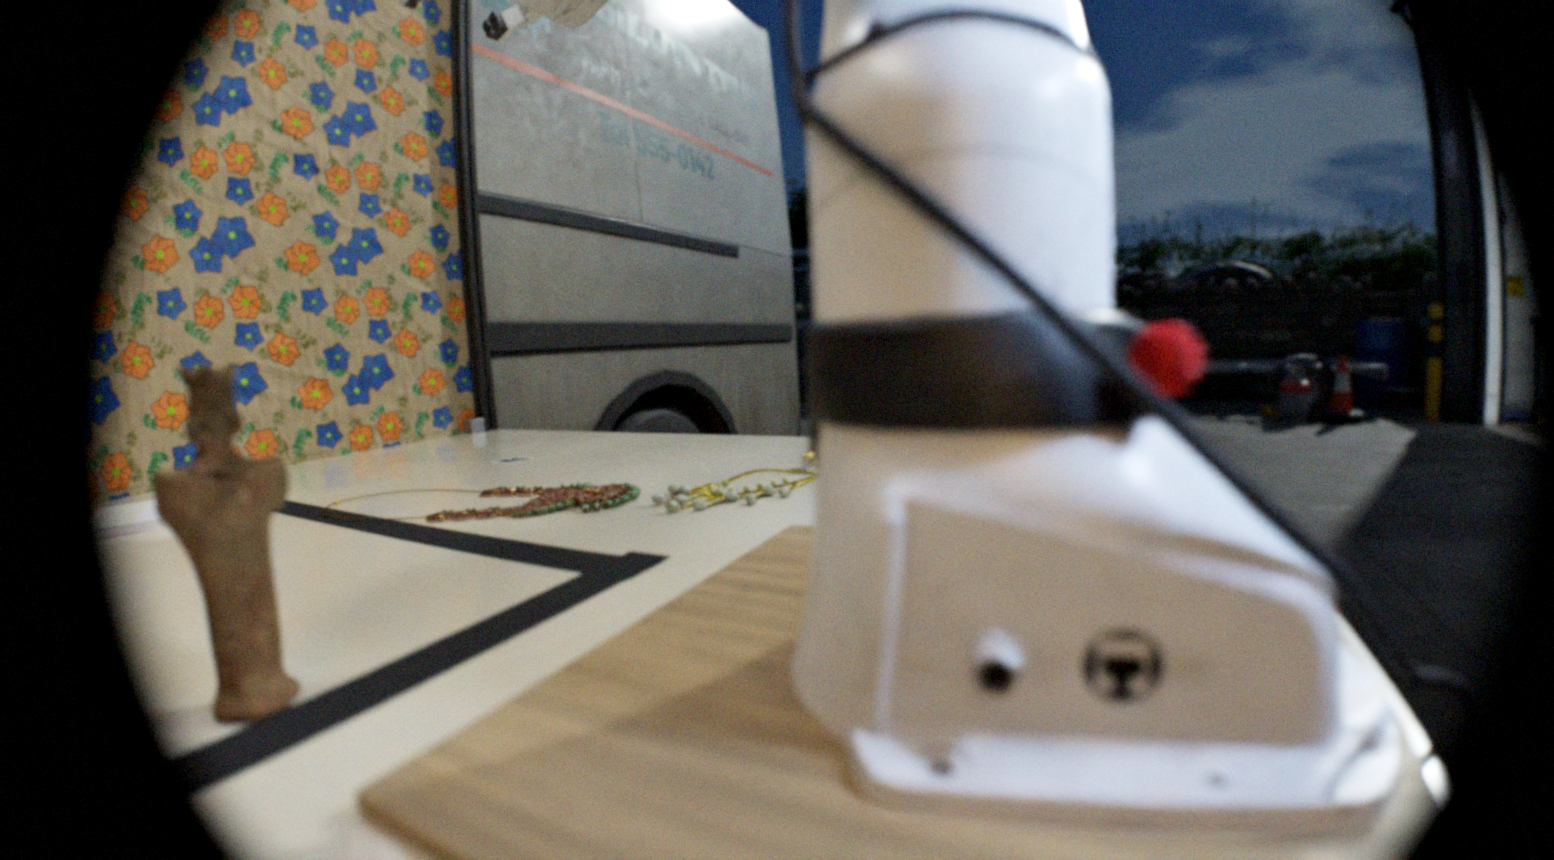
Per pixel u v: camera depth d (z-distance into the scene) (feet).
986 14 0.635
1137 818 0.528
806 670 0.781
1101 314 0.654
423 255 3.650
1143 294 24.488
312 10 2.890
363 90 3.225
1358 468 11.258
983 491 0.617
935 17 0.645
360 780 0.665
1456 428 14.617
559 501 1.987
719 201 7.462
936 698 0.643
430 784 0.623
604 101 5.700
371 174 3.318
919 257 0.629
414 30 3.468
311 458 3.081
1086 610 0.592
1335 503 9.178
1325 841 0.472
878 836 0.551
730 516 1.759
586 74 5.489
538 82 4.972
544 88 5.032
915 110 0.610
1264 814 0.501
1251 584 0.550
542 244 5.015
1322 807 0.489
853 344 0.672
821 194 0.715
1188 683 0.575
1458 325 15.730
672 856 0.533
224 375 0.764
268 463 0.821
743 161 8.034
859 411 0.675
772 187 8.742
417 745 0.740
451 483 2.378
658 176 6.412
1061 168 0.617
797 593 1.122
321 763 0.689
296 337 2.997
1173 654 0.575
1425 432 14.373
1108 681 0.597
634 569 1.367
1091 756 0.594
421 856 0.556
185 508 0.725
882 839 0.547
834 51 0.810
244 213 2.720
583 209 5.421
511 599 1.220
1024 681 0.617
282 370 2.938
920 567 0.629
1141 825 0.527
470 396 3.986
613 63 5.826
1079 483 0.601
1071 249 0.632
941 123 0.604
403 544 1.599
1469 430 14.217
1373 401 20.044
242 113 2.648
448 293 3.818
